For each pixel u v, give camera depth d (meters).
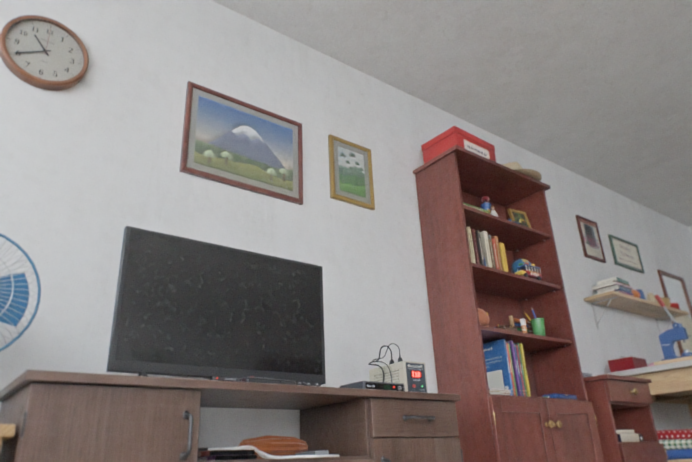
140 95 2.157
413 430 1.829
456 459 1.901
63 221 1.818
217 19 2.540
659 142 3.893
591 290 3.795
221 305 1.792
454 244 2.678
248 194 2.310
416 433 1.832
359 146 2.805
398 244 2.767
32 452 1.175
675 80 3.254
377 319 2.510
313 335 1.971
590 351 3.520
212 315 1.761
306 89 2.743
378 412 1.766
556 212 3.869
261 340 1.837
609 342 3.703
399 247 2.764
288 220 2.392
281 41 2.751
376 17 2.697
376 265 2.623
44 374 1.224
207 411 1.894
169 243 1.756
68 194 1.858
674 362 3.123
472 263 2.615
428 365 2.607
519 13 2.713
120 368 1.539
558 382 2.920
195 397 1.426
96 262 1.838
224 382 1.471
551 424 2.462
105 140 2.004
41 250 1.747
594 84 3.256
